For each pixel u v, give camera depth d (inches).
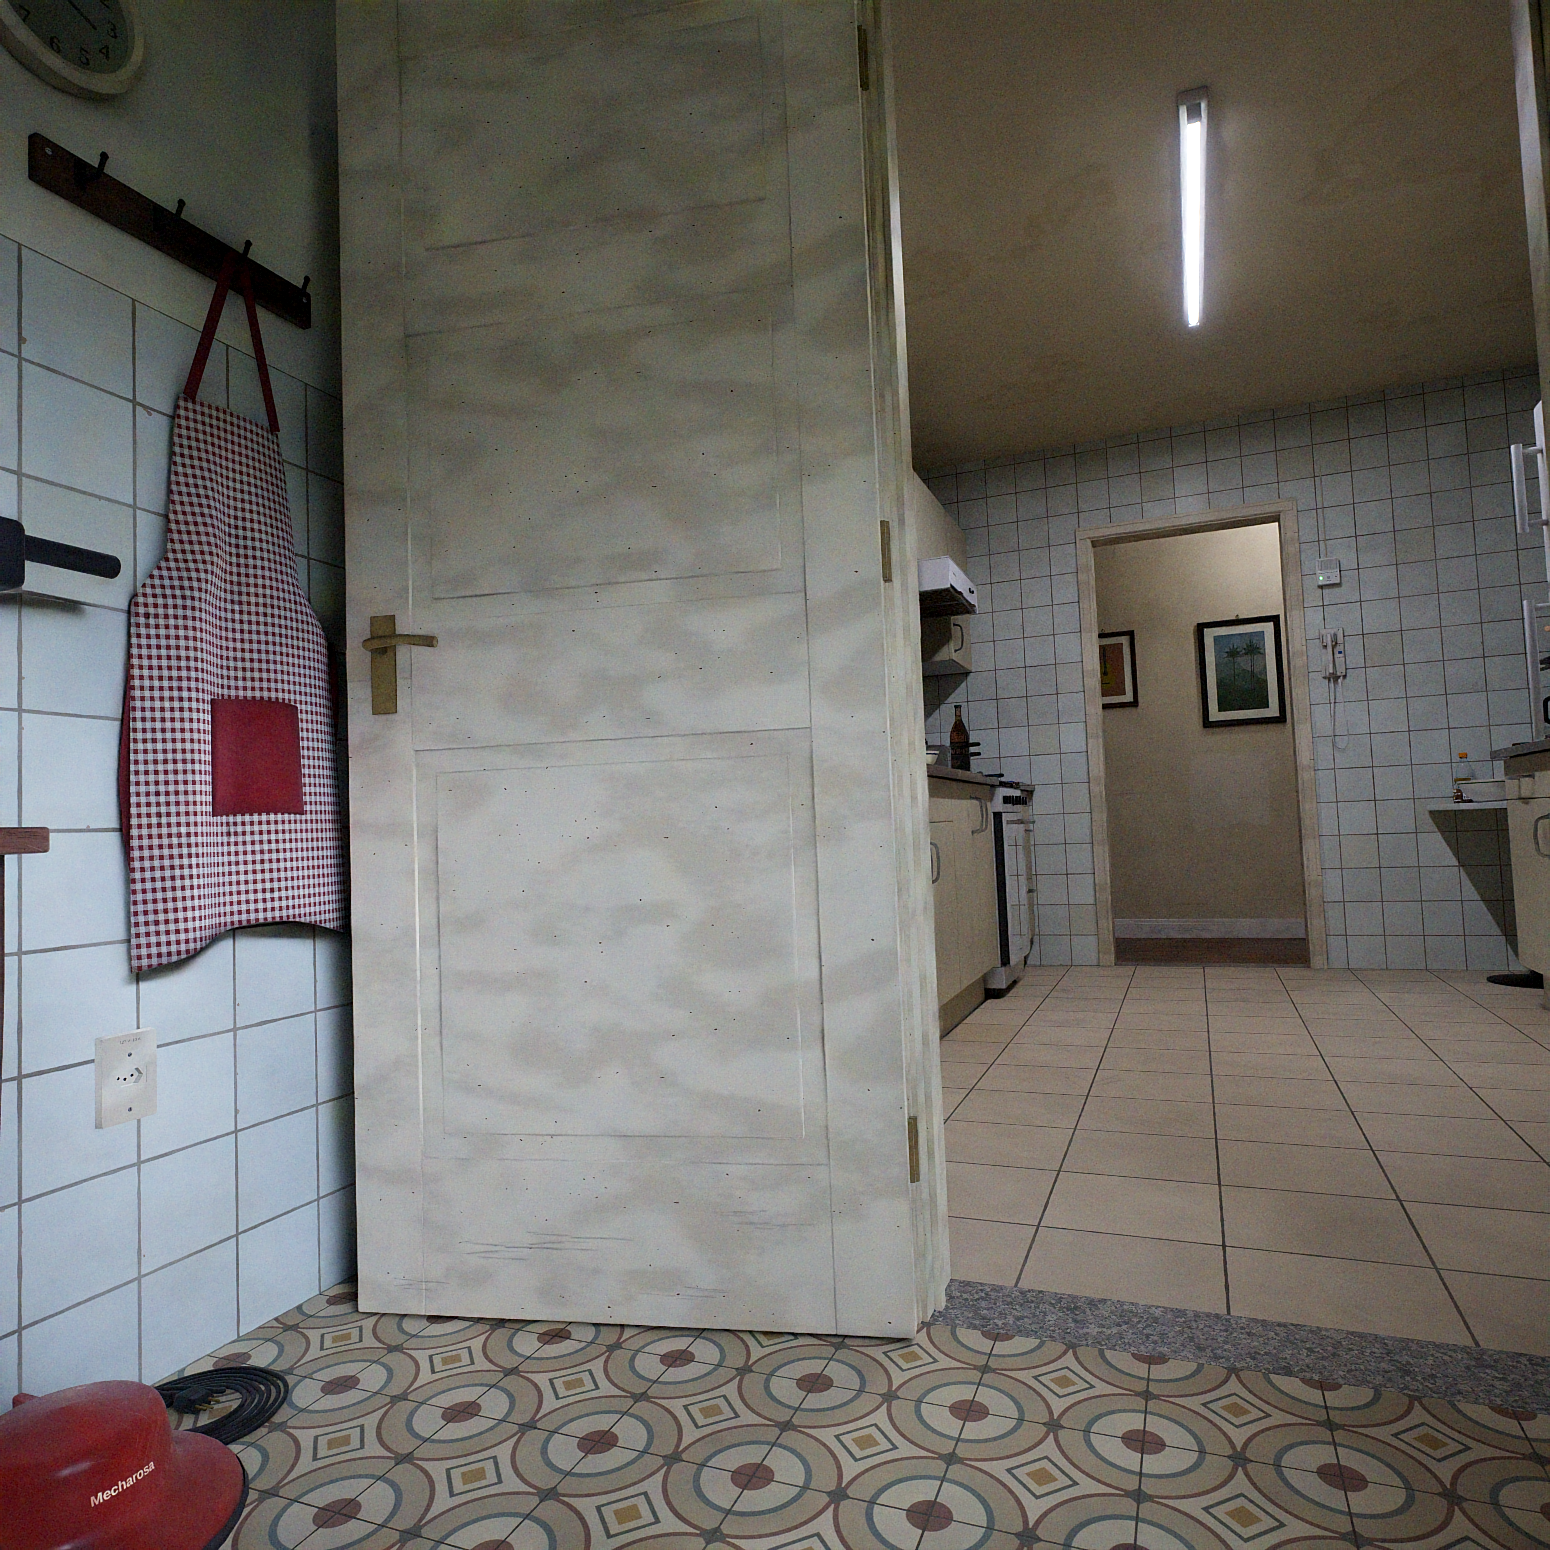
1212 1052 119.82
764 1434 47.21
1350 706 180.07
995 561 205.09
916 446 198.06
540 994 59.62
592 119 61.57
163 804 53.91
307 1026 64.35
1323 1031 128.83
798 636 57.76
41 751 50.38
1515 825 136.76
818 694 57.39
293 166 67.37
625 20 61.69
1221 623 233.23
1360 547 180.47
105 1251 51.88
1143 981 174.02
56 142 52.88
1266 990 160.34
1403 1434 45.29
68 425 52.54
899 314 64.57
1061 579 200.01
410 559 62.56
